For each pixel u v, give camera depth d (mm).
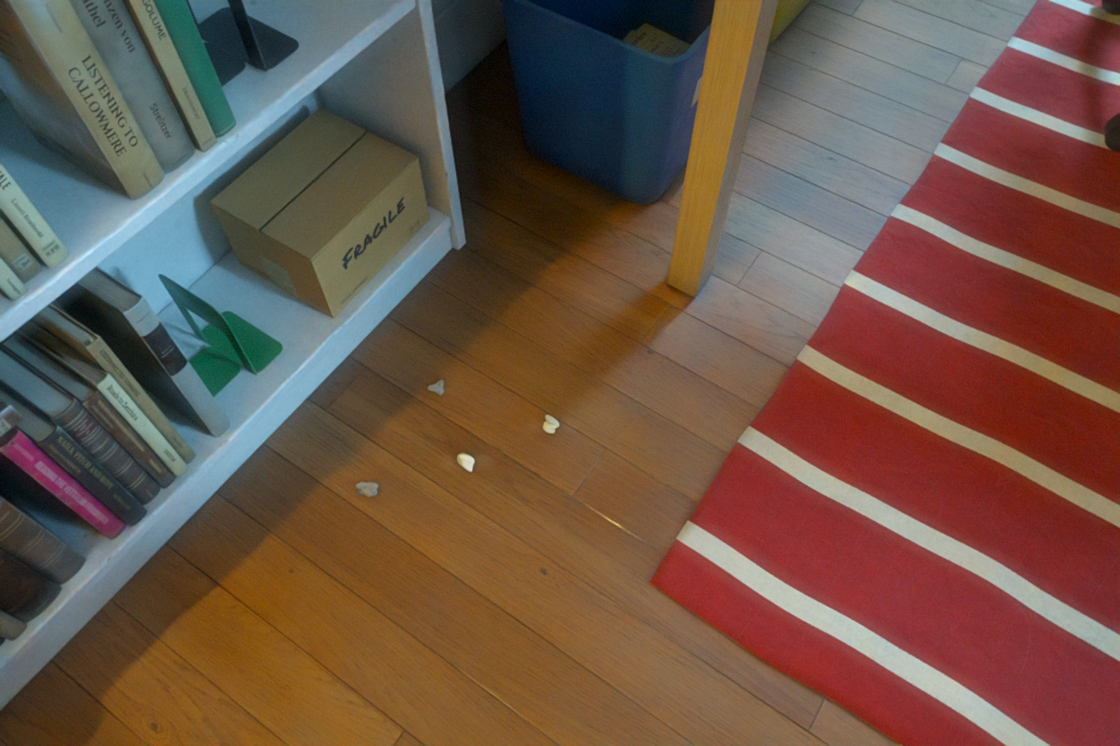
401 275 1216
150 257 1107
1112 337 1220
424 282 1284
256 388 1101
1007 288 1267
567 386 1188
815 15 1604
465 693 977
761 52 935
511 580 1045
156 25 712
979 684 977
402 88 1093
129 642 1010
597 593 1036
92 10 667
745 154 1420
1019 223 1332
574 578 1046
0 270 703
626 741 951
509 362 1209
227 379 1107
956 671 985
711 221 1121
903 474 1112
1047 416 1156
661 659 996
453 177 1197
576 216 1351
